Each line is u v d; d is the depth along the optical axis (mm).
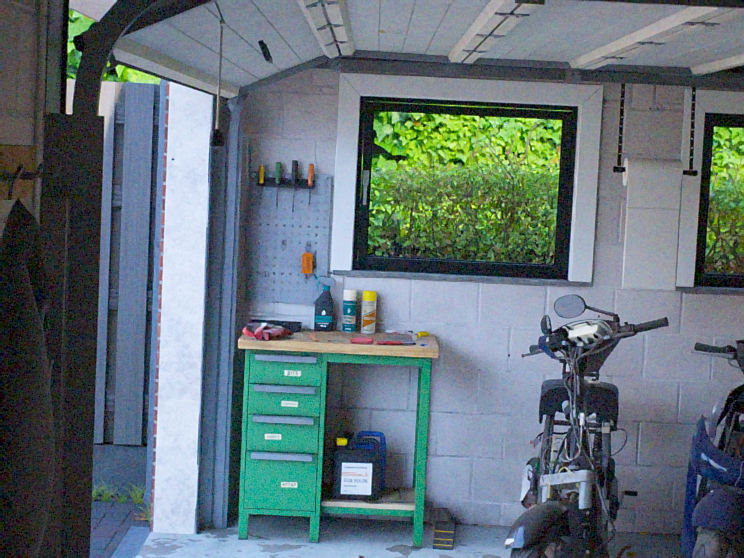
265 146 7184
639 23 4710
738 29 4754
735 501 5650
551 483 5746
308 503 6822
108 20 3359
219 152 6893
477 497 7320
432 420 7290
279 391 6747
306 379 6776
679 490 7314
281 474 6812
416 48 6403
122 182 7464
